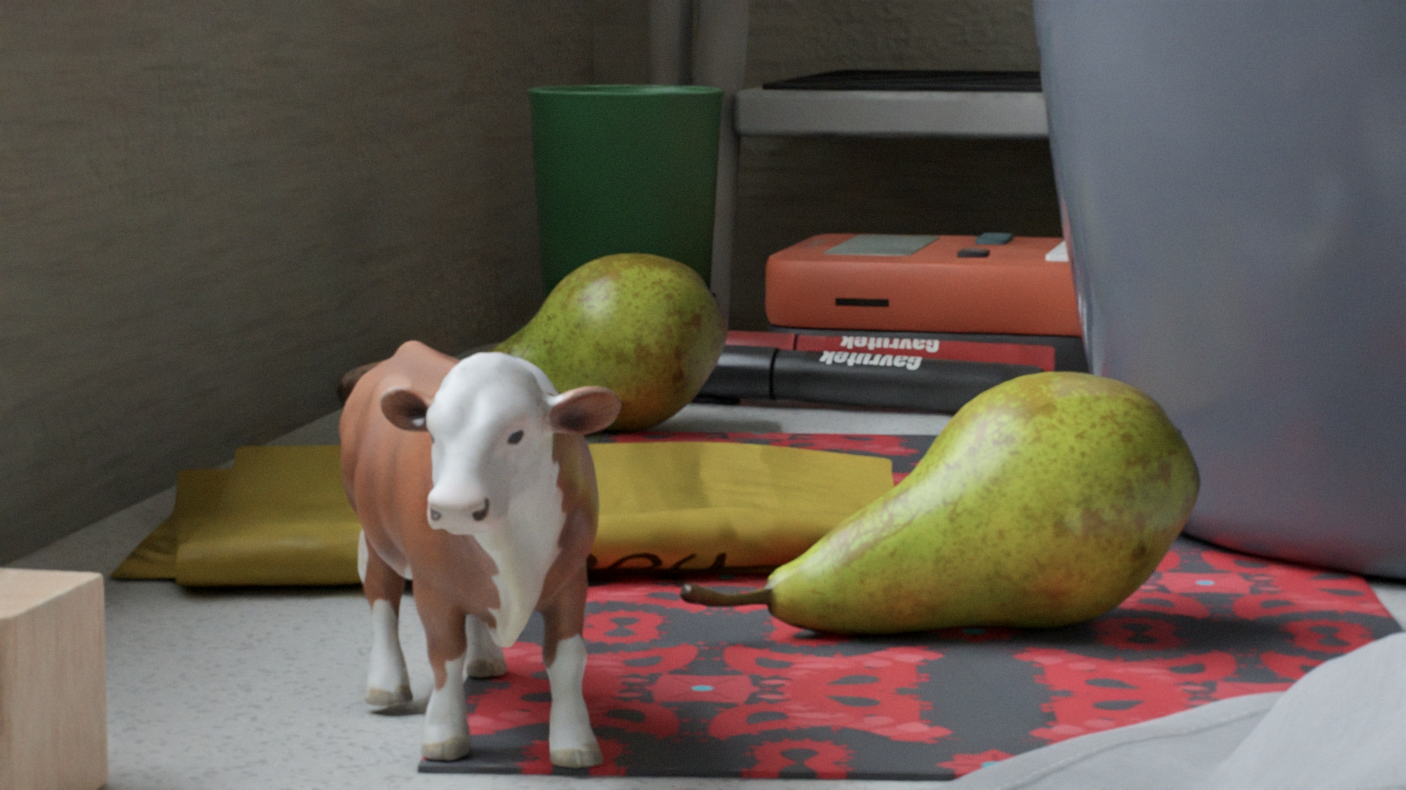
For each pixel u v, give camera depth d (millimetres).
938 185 1617
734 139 1396
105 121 964
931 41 1608
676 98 1132
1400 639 525
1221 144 733
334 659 669
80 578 556
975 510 669
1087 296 805
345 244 1215
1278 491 752
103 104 962
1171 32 737
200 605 725
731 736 597
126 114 981
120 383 982
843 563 676
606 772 572
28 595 541
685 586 674
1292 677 648
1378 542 740
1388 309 718
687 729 602
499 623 568
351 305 1225
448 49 1357
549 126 1142
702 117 1143
